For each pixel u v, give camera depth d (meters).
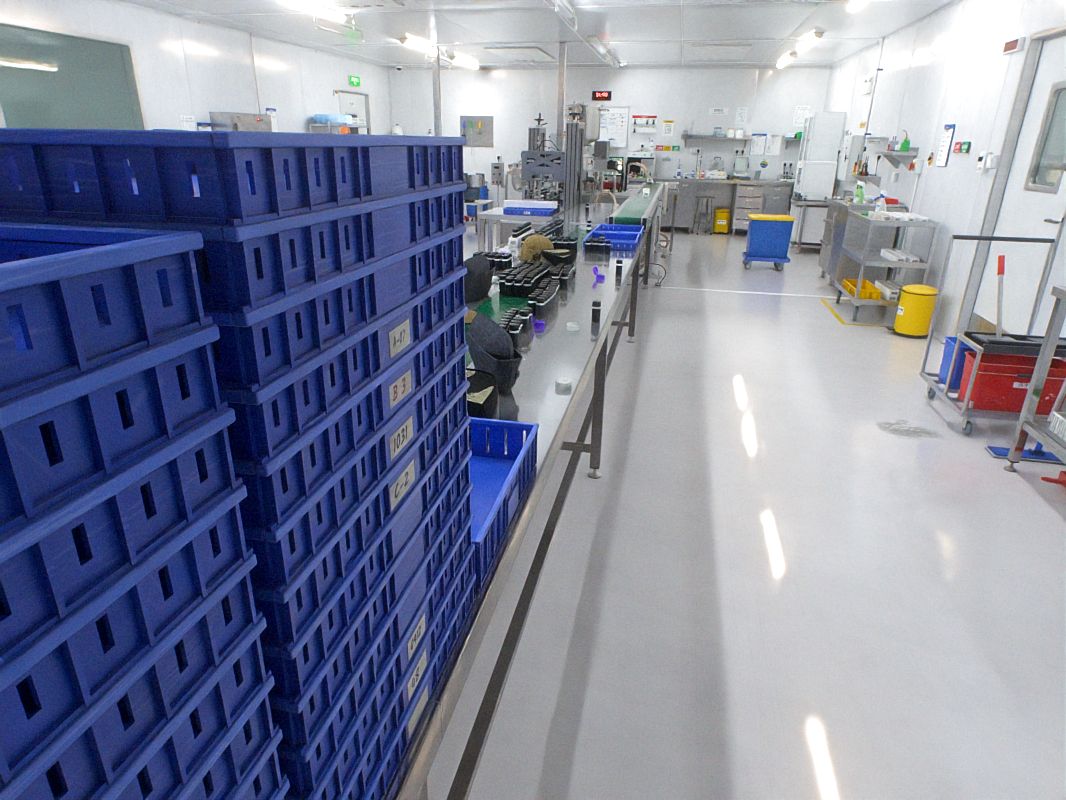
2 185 0.353
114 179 0.339
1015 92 4.342
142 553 0.291
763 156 10.667
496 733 1.662
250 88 7.905
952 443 3.330
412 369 0.594
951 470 3.052
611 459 3.104
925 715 1.736
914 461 3.134
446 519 0.734
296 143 0.371
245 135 0.326
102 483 0.264
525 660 1.897
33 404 0.233
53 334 0.246
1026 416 2.954
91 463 0.266
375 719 0.583
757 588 2.221
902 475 2.999
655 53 8.935
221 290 0.349
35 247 0.322
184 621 0.319
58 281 0.242
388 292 0.527
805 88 10.213
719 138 10.513
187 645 0.331
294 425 0.410
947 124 5.389
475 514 1.074
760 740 1.655
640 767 1.578
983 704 1.773
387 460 0.555
